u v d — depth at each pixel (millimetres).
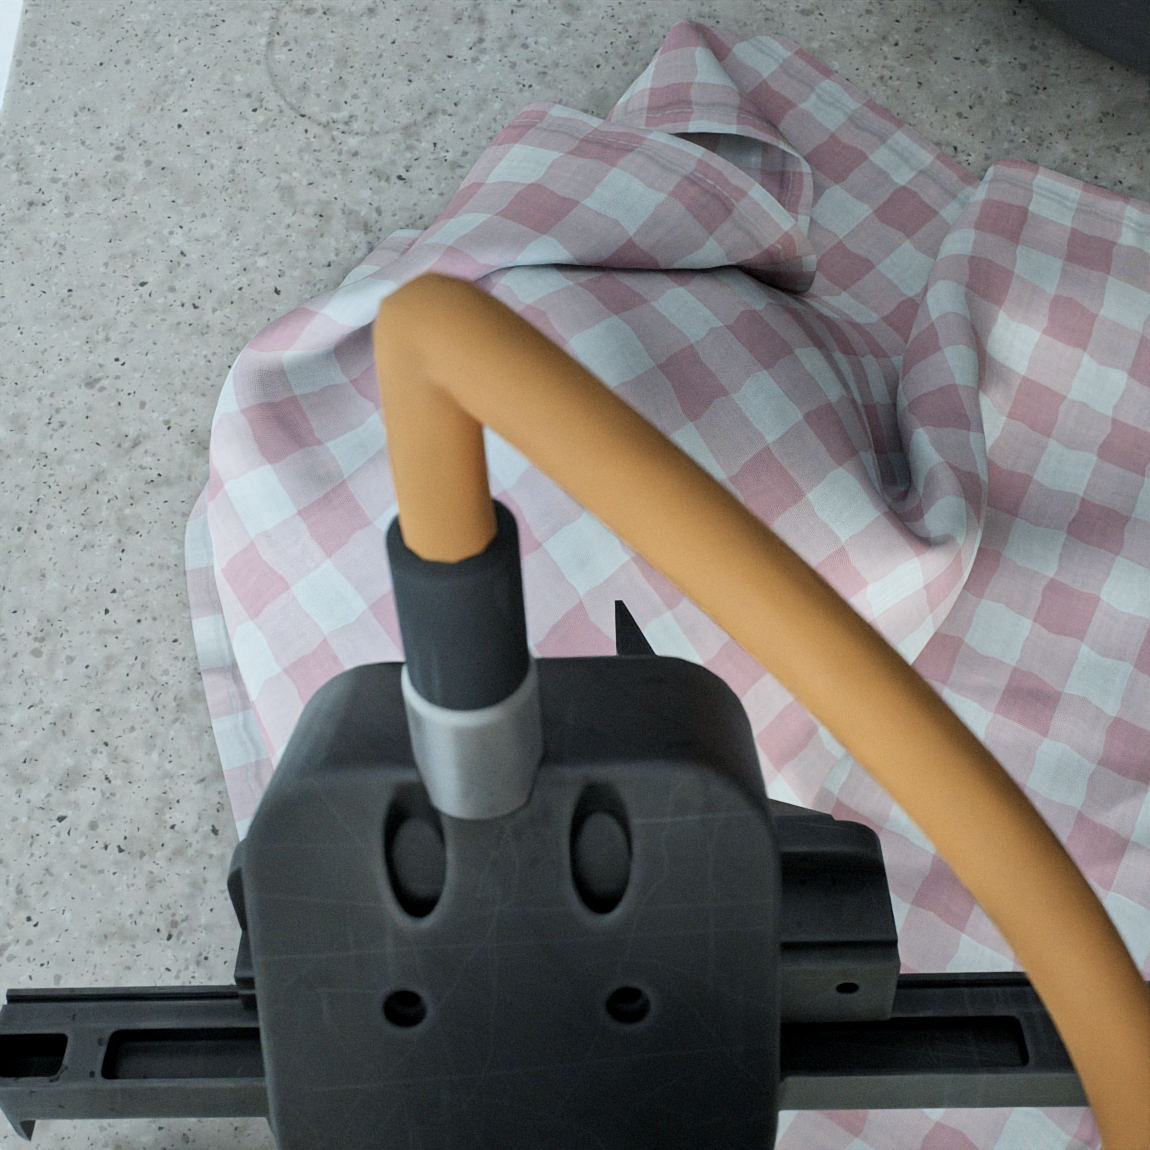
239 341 430
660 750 125
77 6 477
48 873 376
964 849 97
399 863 128
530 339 92
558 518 300
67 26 474
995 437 406
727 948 127
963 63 455
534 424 92
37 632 399
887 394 396
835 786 368
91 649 397
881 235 433
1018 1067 205
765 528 95
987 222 425
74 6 477
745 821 123
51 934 370
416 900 129
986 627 384
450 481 98
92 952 368
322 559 317
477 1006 130
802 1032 215
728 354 321
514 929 127
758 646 94
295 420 324
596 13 468
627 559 303
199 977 365
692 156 333
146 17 474
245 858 126
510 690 114
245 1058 217
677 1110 132
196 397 423
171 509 411
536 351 92
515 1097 133
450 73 461
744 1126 133
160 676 394
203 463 416
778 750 334
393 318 92
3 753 388
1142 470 403
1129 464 404
